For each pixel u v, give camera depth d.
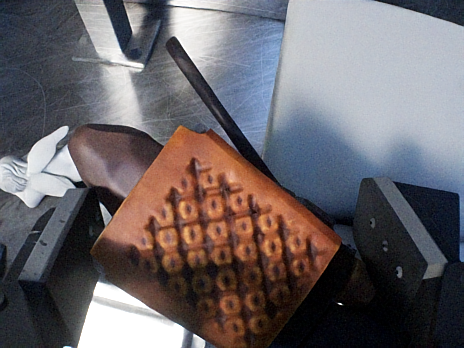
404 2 0.300
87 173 0.095
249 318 0.081
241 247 0.082
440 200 0.148
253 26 0.357
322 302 0.092
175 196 0.084
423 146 0.161
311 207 0.095
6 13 0.373
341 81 0.173
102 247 0.082
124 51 0.338
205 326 0.080
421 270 0.066
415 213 0.080
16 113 0.320
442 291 0.058
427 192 0.149
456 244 0.141
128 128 0.102
